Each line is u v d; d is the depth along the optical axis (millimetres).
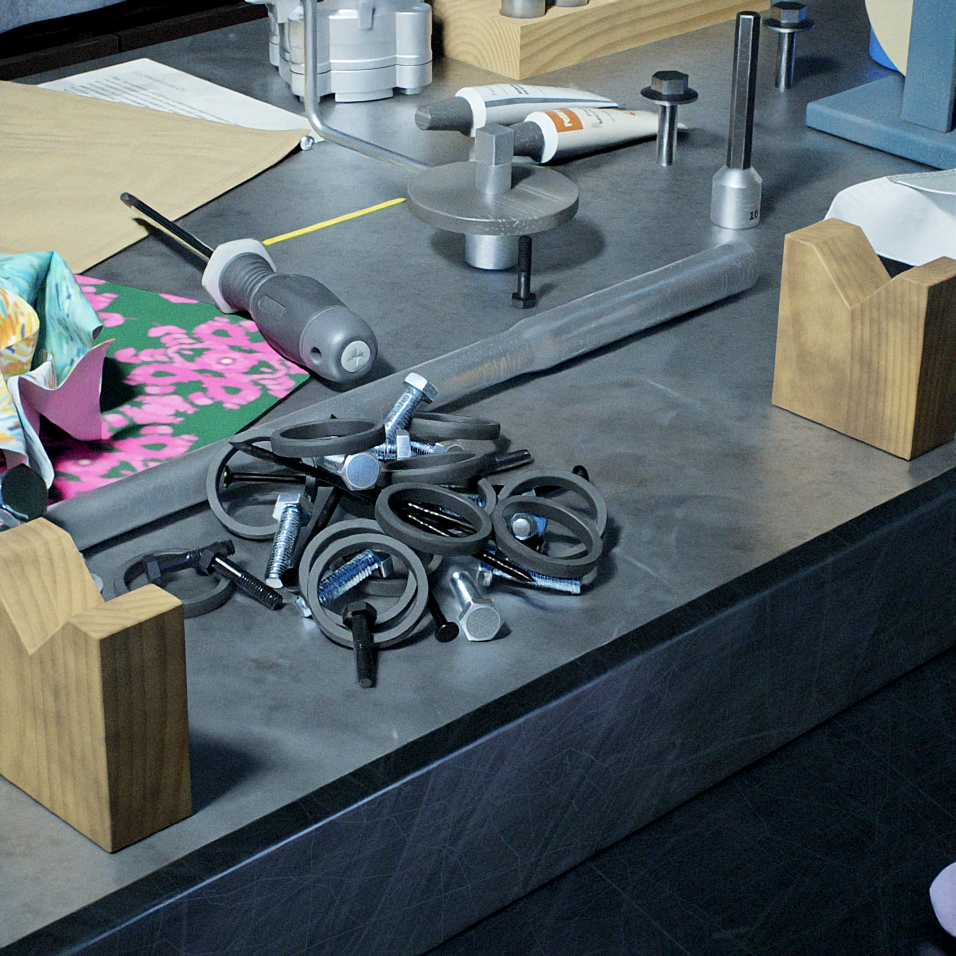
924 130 1230
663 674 676
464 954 644
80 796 699
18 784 724
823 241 934
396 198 1170
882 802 710
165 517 879
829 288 931
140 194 1163
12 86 1305
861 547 726
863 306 921
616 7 1370
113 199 1156
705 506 894
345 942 617
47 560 709
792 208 1167
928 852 688
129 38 2986
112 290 1058
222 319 1032
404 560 812
